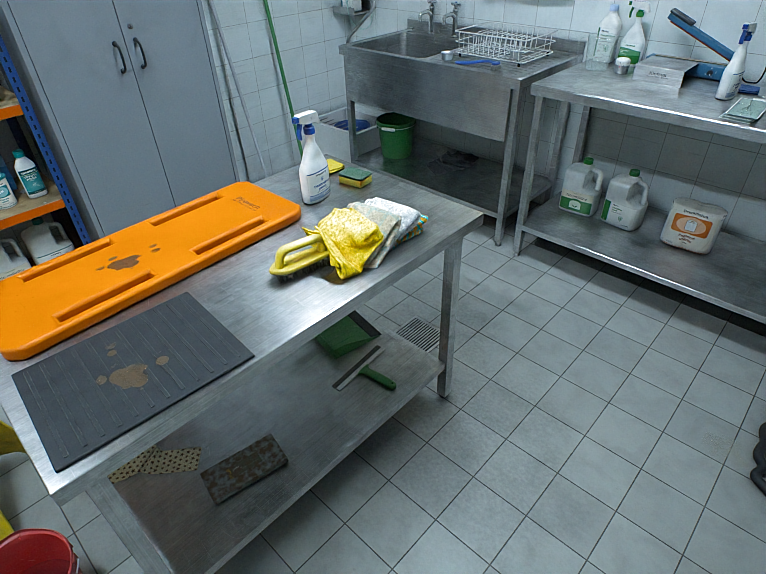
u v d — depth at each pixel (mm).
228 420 1620
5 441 1666
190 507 1384
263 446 1512
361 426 1587
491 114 2393
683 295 2383
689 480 1621
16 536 1294
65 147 2119
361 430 1575
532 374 2011
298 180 1668
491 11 2792
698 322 2227
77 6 1949
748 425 1782
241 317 1111
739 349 2086
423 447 1754
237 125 3233
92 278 1187
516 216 3032
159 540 1312
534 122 2253
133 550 1017
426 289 2479
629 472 1651
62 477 802
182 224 1383
